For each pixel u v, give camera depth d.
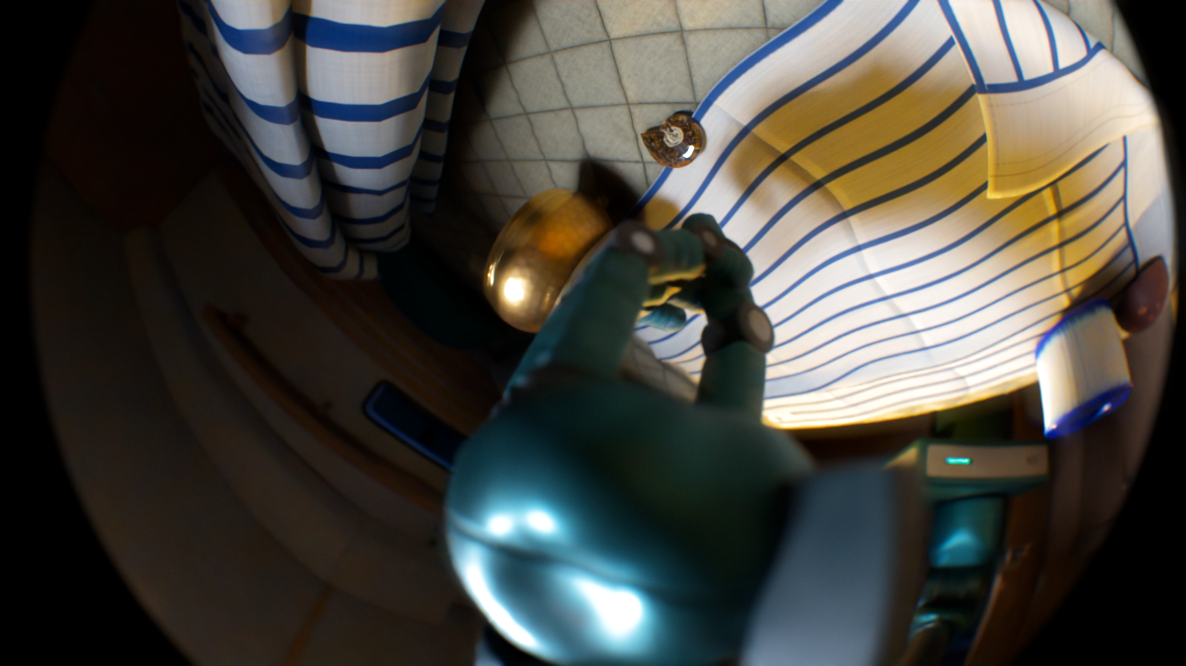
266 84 0.080
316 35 0.082
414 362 1.137
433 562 0.853
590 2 0.163
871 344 0.236
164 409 0.280
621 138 0.233
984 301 0.136
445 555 0.937
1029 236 0.086
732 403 0.091
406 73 0.130
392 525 0.870
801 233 0.206
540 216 0.223
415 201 0.381
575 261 0.226
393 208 0.262
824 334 0.262
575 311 0.078
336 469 0.814
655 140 0.206
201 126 0.503
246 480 0.471
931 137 0.110
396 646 0.396
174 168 0.447
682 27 0.154
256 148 0.123
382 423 0.999
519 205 0.360
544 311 0.232
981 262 0.125
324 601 0.381
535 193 0.330
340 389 0.922
